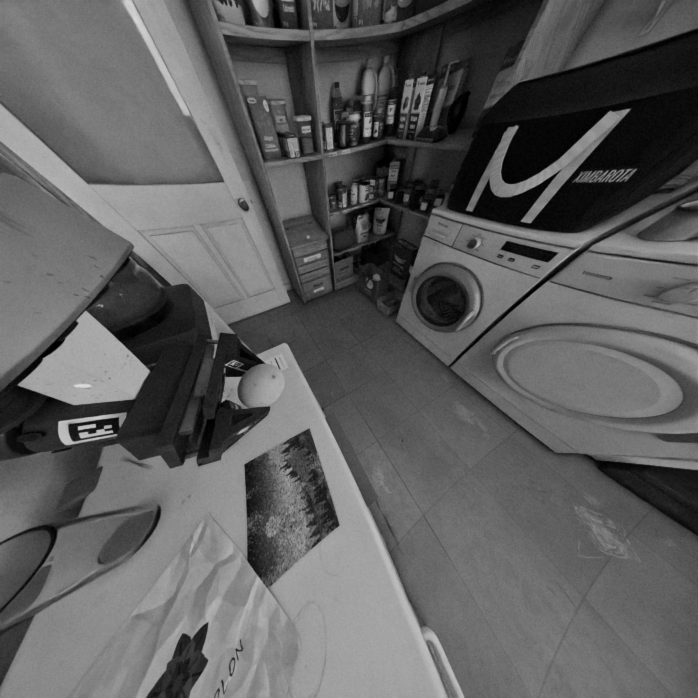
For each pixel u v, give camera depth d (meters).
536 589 0.893
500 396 1.232
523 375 1.010
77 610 0.365
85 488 0.451
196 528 0.392
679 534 1.009
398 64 1.555
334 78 1.431
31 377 0.099
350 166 1.771
